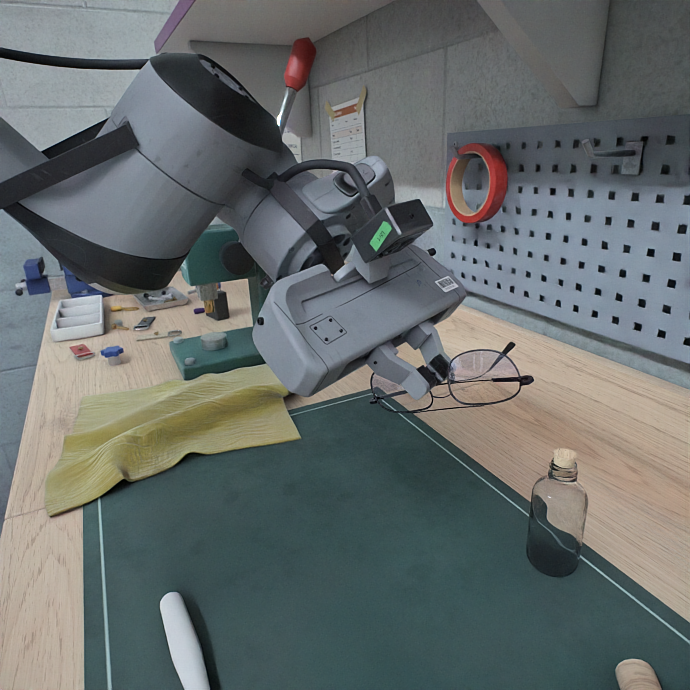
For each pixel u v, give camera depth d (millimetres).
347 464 541
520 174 605
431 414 641
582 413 584
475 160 669
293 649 342
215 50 1006
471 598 375
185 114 319
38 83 1261
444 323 794
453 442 578
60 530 466
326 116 1069
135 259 359
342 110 994
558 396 612
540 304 617
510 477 513
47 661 344
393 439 584
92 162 326
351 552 422
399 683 317
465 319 744
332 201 390
